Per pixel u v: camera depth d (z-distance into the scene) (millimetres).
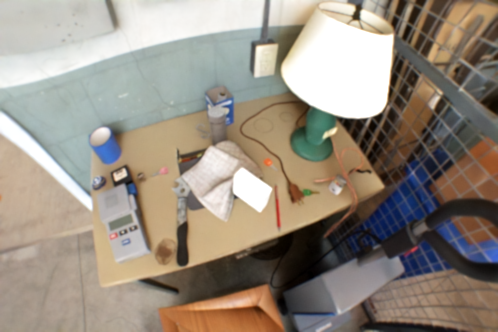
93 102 612
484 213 235
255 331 698
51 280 1055
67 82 520
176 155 716
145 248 519
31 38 355
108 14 385
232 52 684
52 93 520
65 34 375
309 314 743
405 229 384
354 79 423
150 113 748
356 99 449
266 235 595
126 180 639
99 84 578
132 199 577
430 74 474
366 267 578
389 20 701
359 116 475
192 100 779
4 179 1392
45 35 361
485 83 1145
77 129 655
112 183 644
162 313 705
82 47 471
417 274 751
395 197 814
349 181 686
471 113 403
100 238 546
